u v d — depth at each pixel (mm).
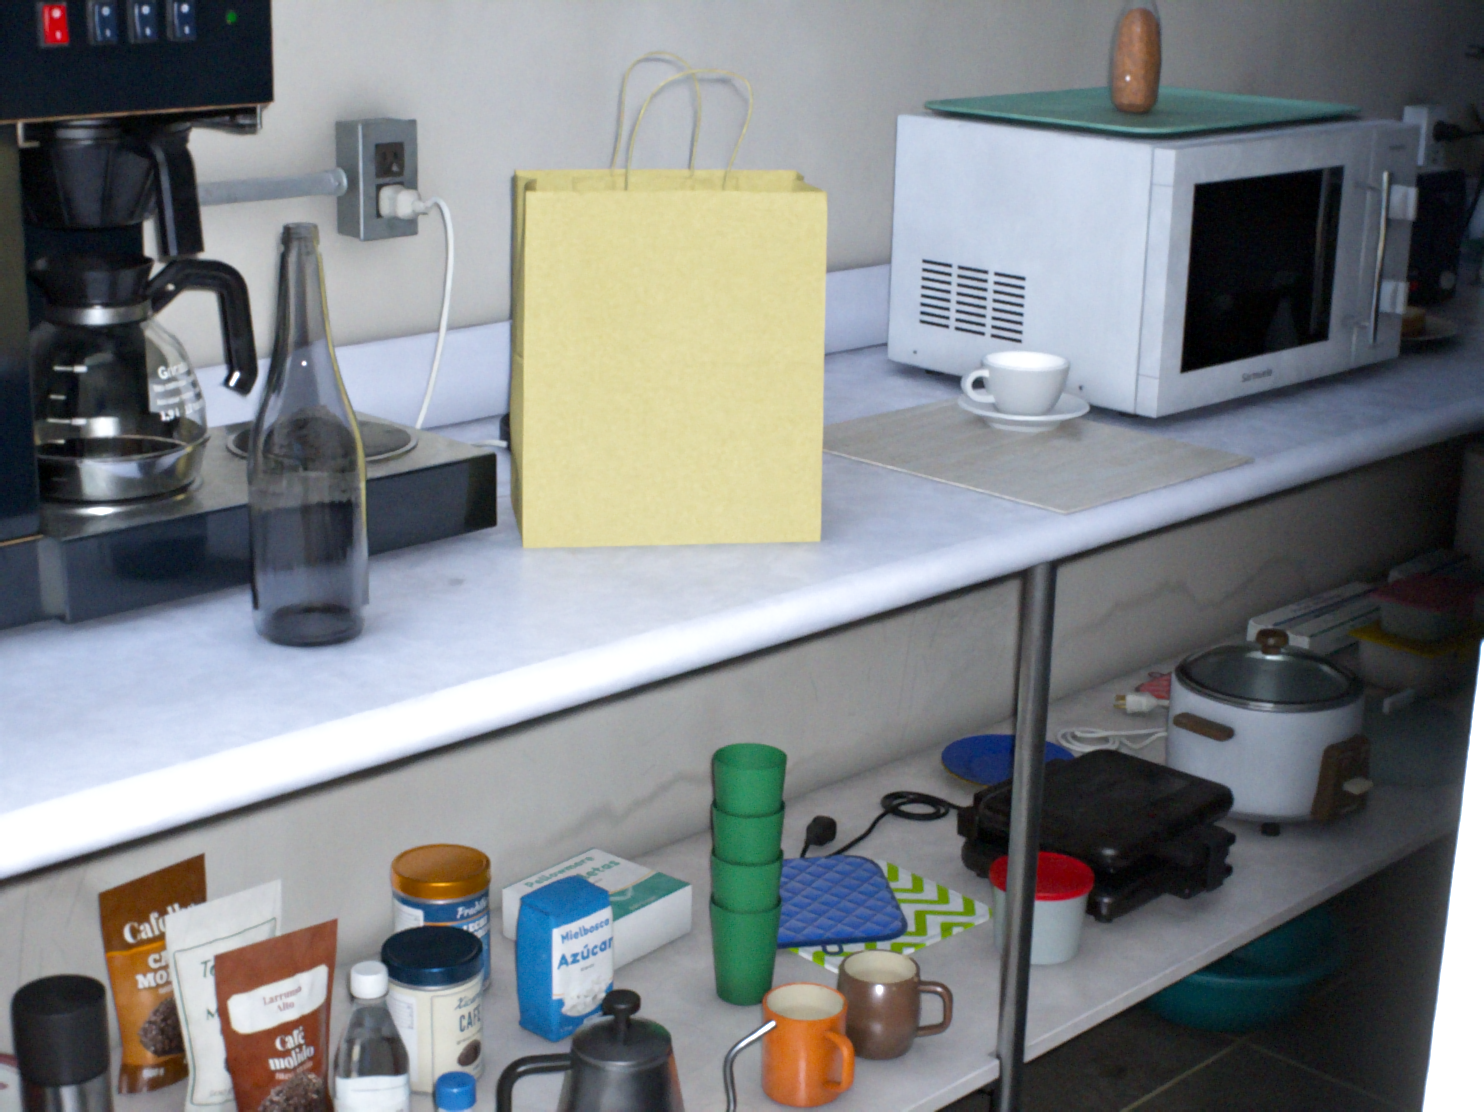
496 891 2634
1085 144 2469
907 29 2810
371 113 2279
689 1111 2216
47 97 1655
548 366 1963
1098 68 3096
